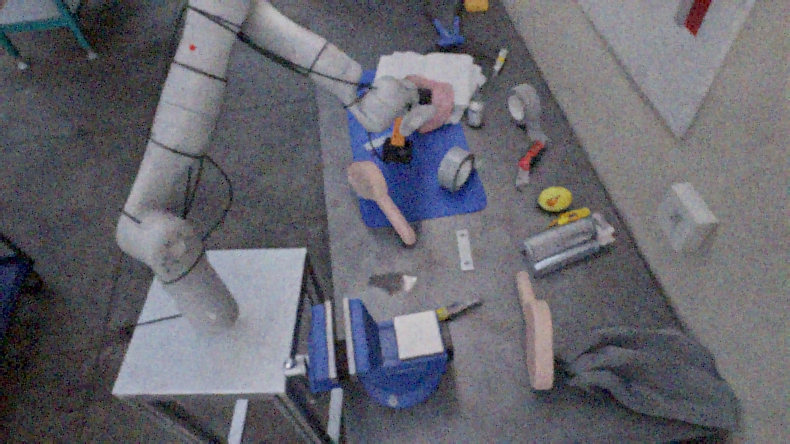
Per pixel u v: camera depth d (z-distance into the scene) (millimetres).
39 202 2364
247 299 1086
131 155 2525
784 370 699
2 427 1721
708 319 847
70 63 3068
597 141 1139
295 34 840
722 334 817
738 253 750
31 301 2027
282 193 2303
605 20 995
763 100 657
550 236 974
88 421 1715
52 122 2726
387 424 828
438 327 813
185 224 834
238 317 1060
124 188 2386
